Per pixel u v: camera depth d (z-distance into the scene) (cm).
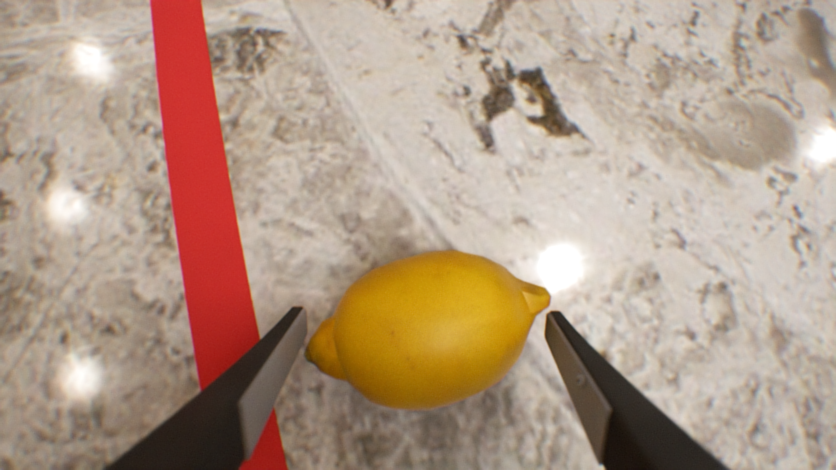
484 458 17.2
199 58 21.6
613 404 10.7
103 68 21.1
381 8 23.1
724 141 22.2
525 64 22.7
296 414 17.2
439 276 14.5
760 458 17.8
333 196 19.9
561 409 17.9
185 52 21.6
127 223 18.9
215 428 9.6
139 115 20.5
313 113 21.1
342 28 22.6
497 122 21.5
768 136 22.5
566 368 13.8
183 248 18.8
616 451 10.2
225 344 17.8
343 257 19.1
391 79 21.9
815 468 17.7
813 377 18.9
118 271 18.3
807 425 18.3
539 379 18.2
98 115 20.4
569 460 17.3
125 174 19.6
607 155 21.4
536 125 21.6
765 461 17.7
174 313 18.0
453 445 17.3
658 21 24.2
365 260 19.2
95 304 17.9
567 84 22.5
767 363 19.0
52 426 16.4
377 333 14.0
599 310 19.2
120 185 19.4
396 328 13.8
